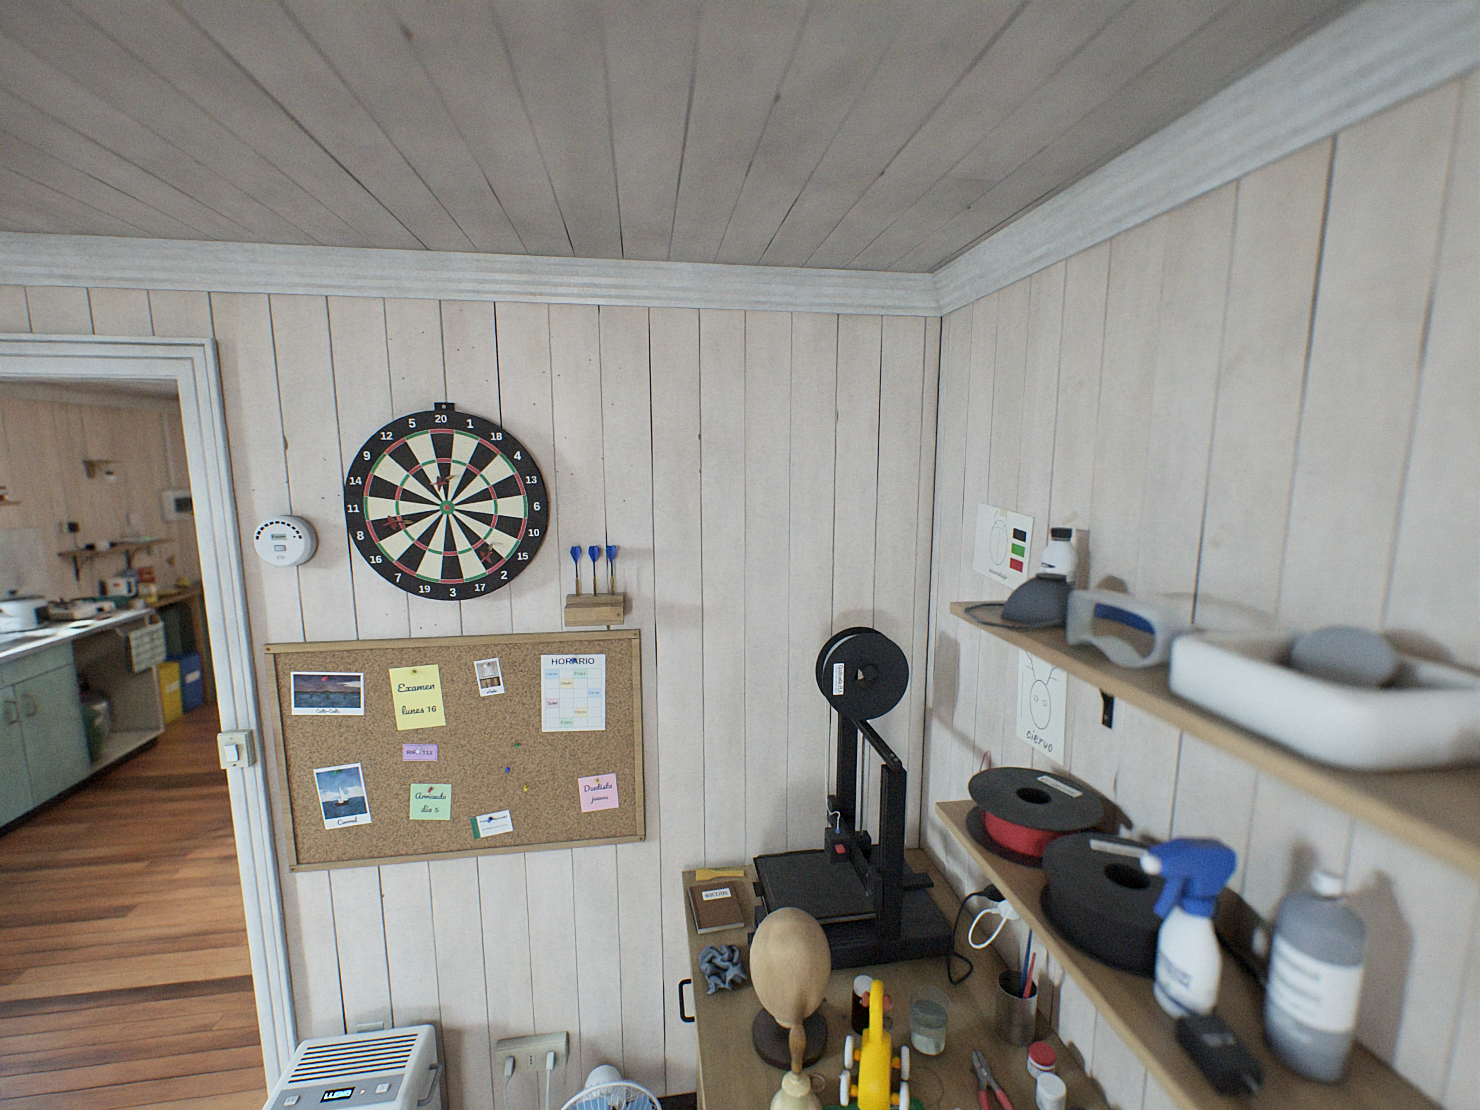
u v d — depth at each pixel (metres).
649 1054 1.788
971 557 1.491
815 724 1.719
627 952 1.733
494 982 1.687
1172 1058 0.672
